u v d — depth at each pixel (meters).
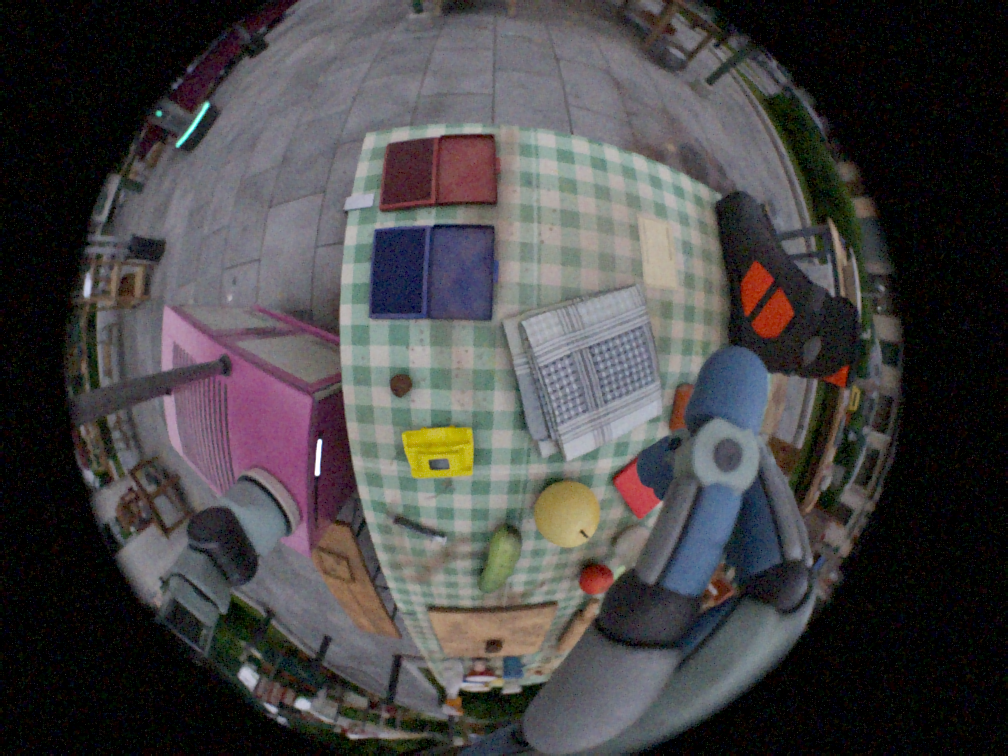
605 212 0.252
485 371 0.274
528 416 0.265
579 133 0.853
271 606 1.377
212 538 0.171
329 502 0.543
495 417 0.282
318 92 0.712
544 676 0.492
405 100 0.789
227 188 0.774
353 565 0.635
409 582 0.325
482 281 0.259
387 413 0.277
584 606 0.361
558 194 0.247
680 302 0.271
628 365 0.257
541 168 0.242
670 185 0.245
